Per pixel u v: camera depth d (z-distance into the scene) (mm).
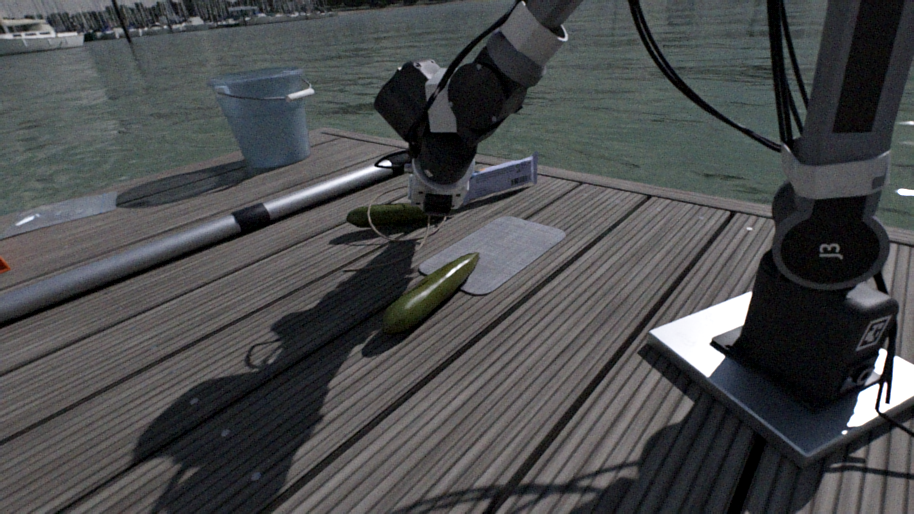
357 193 871
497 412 382
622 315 481
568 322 478
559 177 859
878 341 329
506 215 728
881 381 323
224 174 1057
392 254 644
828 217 294
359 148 1156
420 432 370
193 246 689
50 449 388
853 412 335
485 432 365
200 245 698
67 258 721
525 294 531
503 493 328
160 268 664
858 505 292
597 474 326
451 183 500
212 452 370
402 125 447
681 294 505
